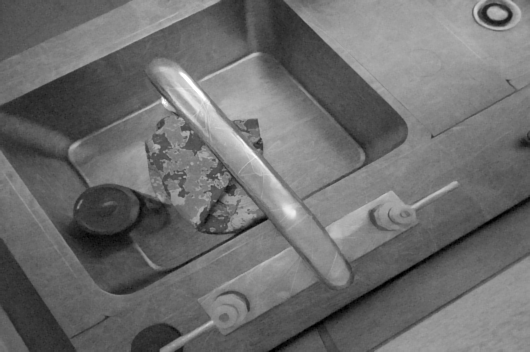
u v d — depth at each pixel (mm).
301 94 692
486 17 657
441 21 525
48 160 593
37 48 523
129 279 522
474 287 315
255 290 431
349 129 656
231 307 373
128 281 513
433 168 474
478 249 400
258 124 673
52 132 616
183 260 624
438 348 249
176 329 433
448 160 476
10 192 474
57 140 637
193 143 648
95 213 495
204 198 622
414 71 506
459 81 502
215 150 207
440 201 464
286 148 668
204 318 435
